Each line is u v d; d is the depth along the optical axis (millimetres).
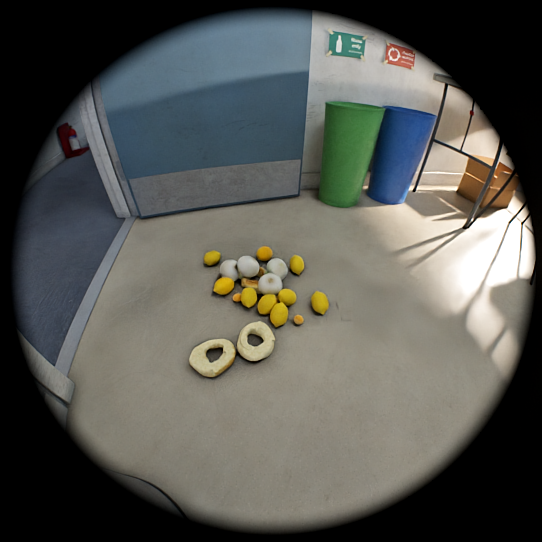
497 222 1235
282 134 1106
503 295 787
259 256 882
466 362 595
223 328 687
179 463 430
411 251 984
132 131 897
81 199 1385
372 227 1125
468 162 1385
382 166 1221
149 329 678
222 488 401
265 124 1052
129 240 1025
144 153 970
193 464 431
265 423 499
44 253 955
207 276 853
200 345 611
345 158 1091
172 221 1148
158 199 1125
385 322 707
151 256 938
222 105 945
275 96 982
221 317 717
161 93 842
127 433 465
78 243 1011
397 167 1173
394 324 701
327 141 1105
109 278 838
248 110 990
